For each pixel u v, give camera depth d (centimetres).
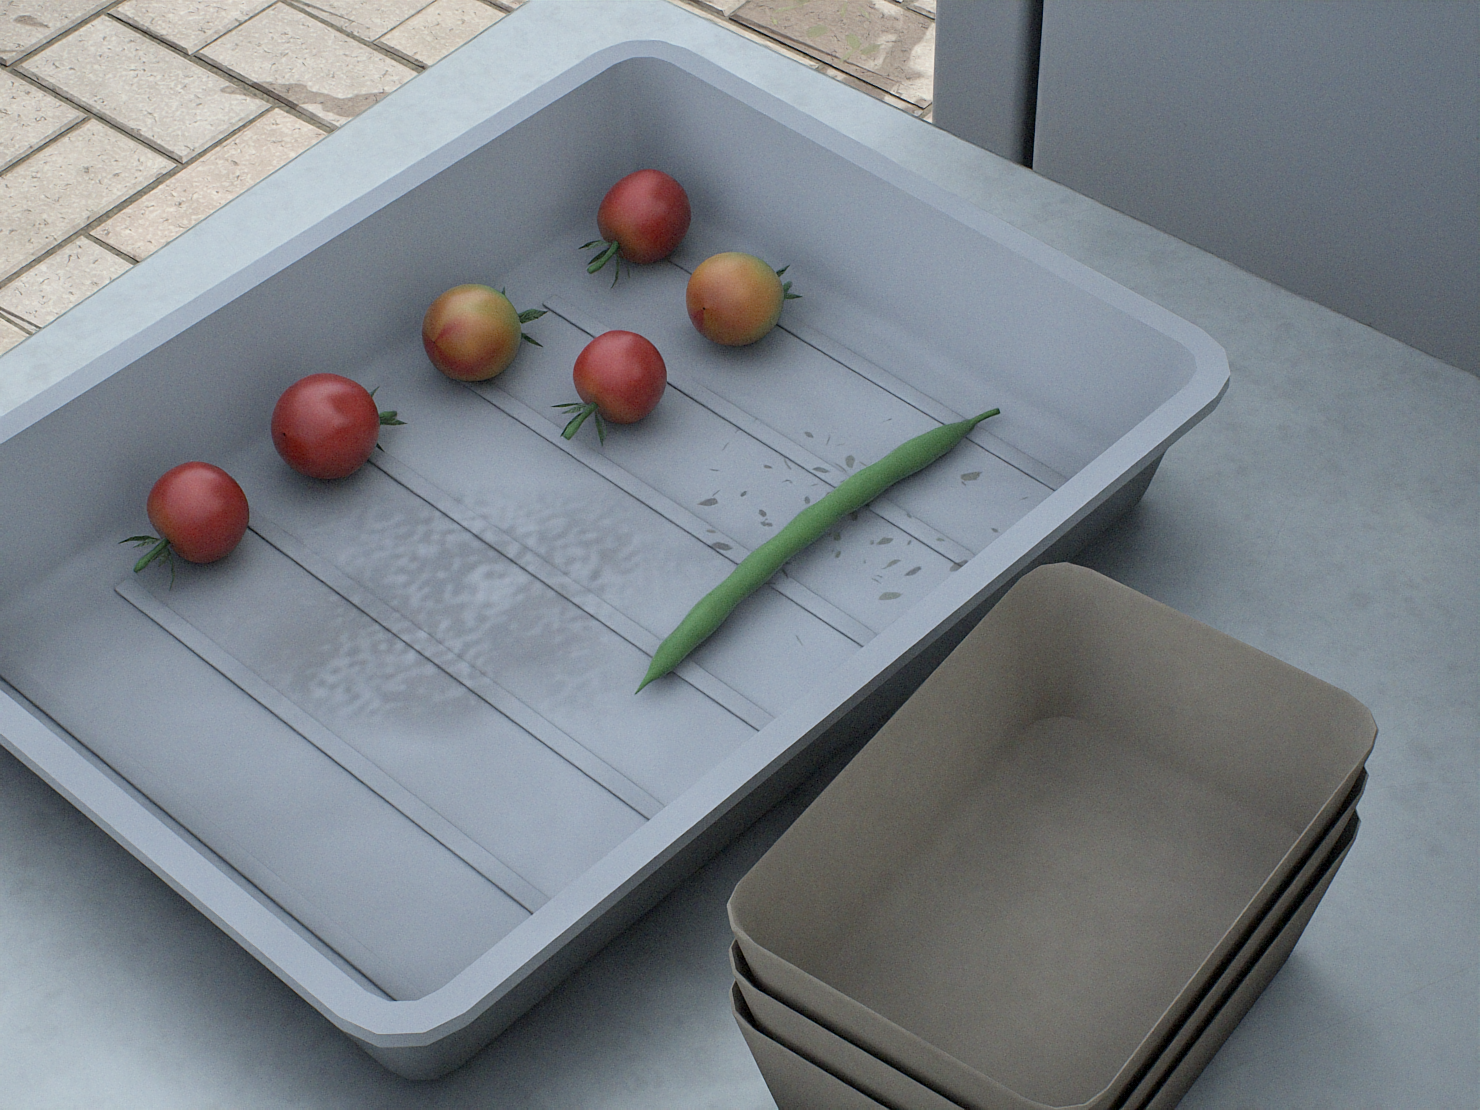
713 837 74.3
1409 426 87.1
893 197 87.7
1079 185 113.0
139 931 74.5
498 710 79.4
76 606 82.4
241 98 251.0
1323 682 68.9
